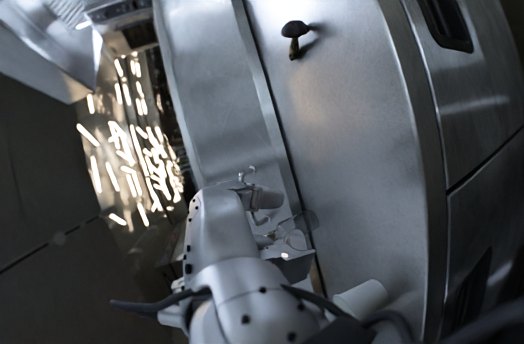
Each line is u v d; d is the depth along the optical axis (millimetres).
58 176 1230
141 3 1143
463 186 211
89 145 2946
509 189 299
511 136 315
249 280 82
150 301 3342
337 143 261
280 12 266
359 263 296
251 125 426
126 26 1227
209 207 128
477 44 230
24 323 496
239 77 405
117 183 3797
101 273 1431
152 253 4478
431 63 178
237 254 107
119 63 5488
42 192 1000
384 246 232
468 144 211
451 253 213
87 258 1317
